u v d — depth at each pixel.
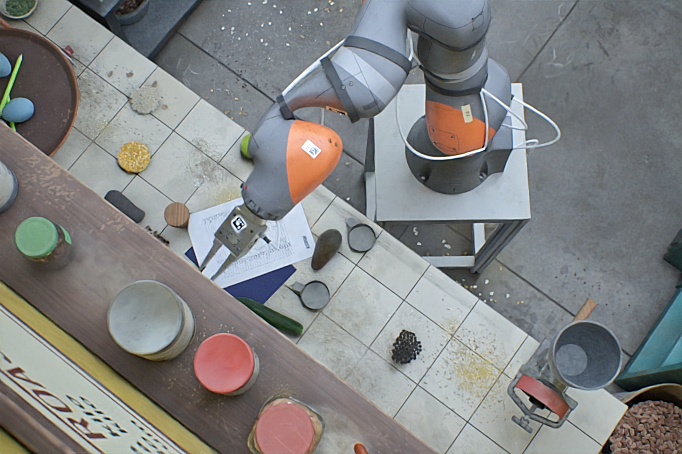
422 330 2.219
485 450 2.151
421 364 2.199
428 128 1.961
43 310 1.464
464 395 2.182
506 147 2.208
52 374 0.849
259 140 1.609
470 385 2.188
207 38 3.332
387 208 2.320
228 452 1.412
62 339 1.347
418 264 2.259
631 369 2.952
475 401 2.179
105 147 2.327
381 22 1.602
